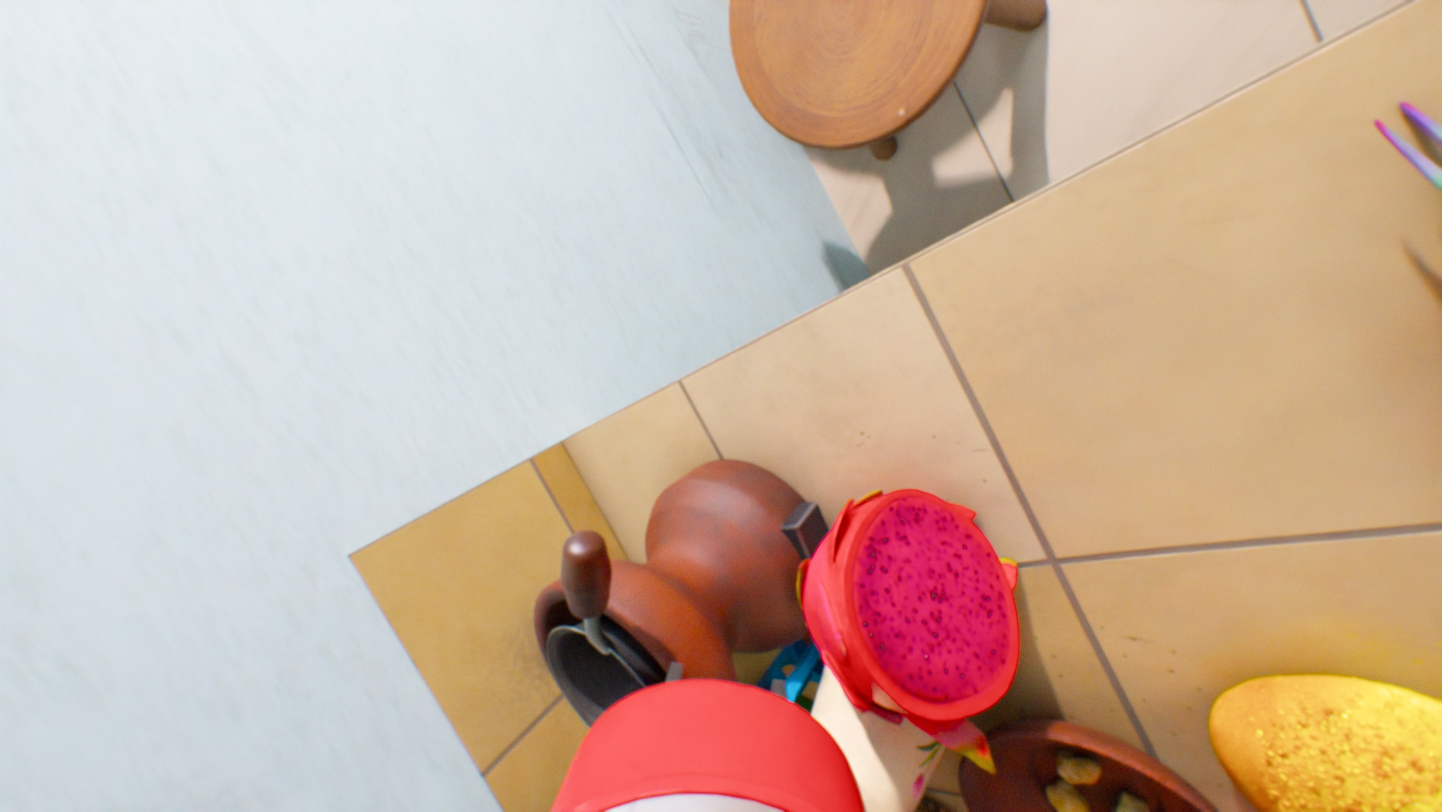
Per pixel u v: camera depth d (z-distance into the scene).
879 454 0.259
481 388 0.381
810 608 0.213
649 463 0.358
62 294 0.253
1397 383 0.155
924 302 0.221
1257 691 0.192
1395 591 0.172
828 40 0.568
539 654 0.341
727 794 0.087
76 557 0.230
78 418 0.243
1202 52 0.642
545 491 0.382
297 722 0.259
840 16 0.555
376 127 0.391
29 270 0.249
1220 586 0.198
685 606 0.221
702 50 0.801
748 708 0.128
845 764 0.128
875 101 0.561
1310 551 0.180
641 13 0.712
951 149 0.823
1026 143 0.767
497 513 0.353
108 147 0.283
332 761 0.263
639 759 0.111
